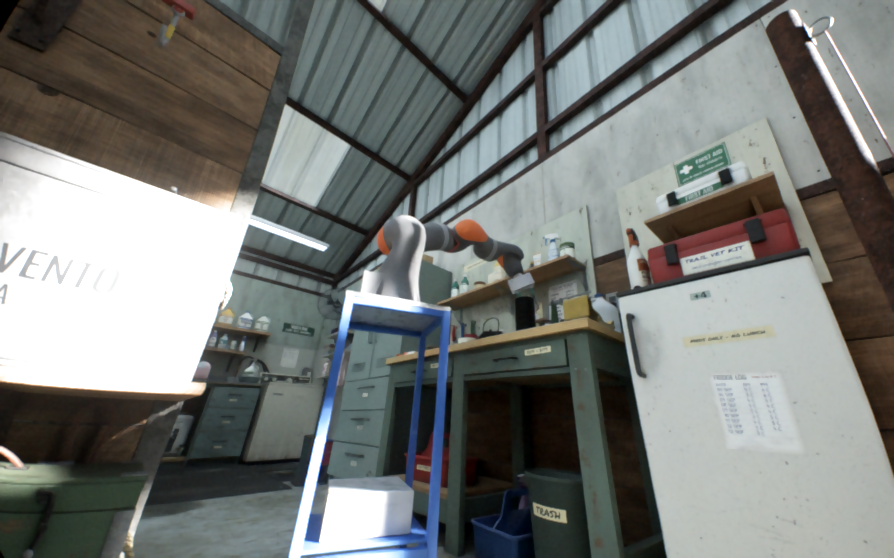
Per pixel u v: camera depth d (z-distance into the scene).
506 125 3.130
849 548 0.722
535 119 2.829
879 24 1.306
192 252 0.749
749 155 1.507
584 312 1.288
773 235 0.990
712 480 0.915
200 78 1.265
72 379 0.591
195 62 1.268
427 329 1.333
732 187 1.284
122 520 0.643
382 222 4.804
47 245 0.616
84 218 0.656
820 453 0.793
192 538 1.551
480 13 3.255
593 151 2.177
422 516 1.932
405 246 1.263
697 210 1.393
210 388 3.930
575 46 2.712
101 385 0.611
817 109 0.938
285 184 4.294
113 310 0.648
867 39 1.330
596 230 1.981
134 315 0.665
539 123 2.676
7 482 0.561
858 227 0.828
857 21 1.369
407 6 3.122
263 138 1.359
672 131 1.821
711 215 1.423
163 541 1.507
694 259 1.111
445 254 3.200
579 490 1.150
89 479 0.629
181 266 0.730
